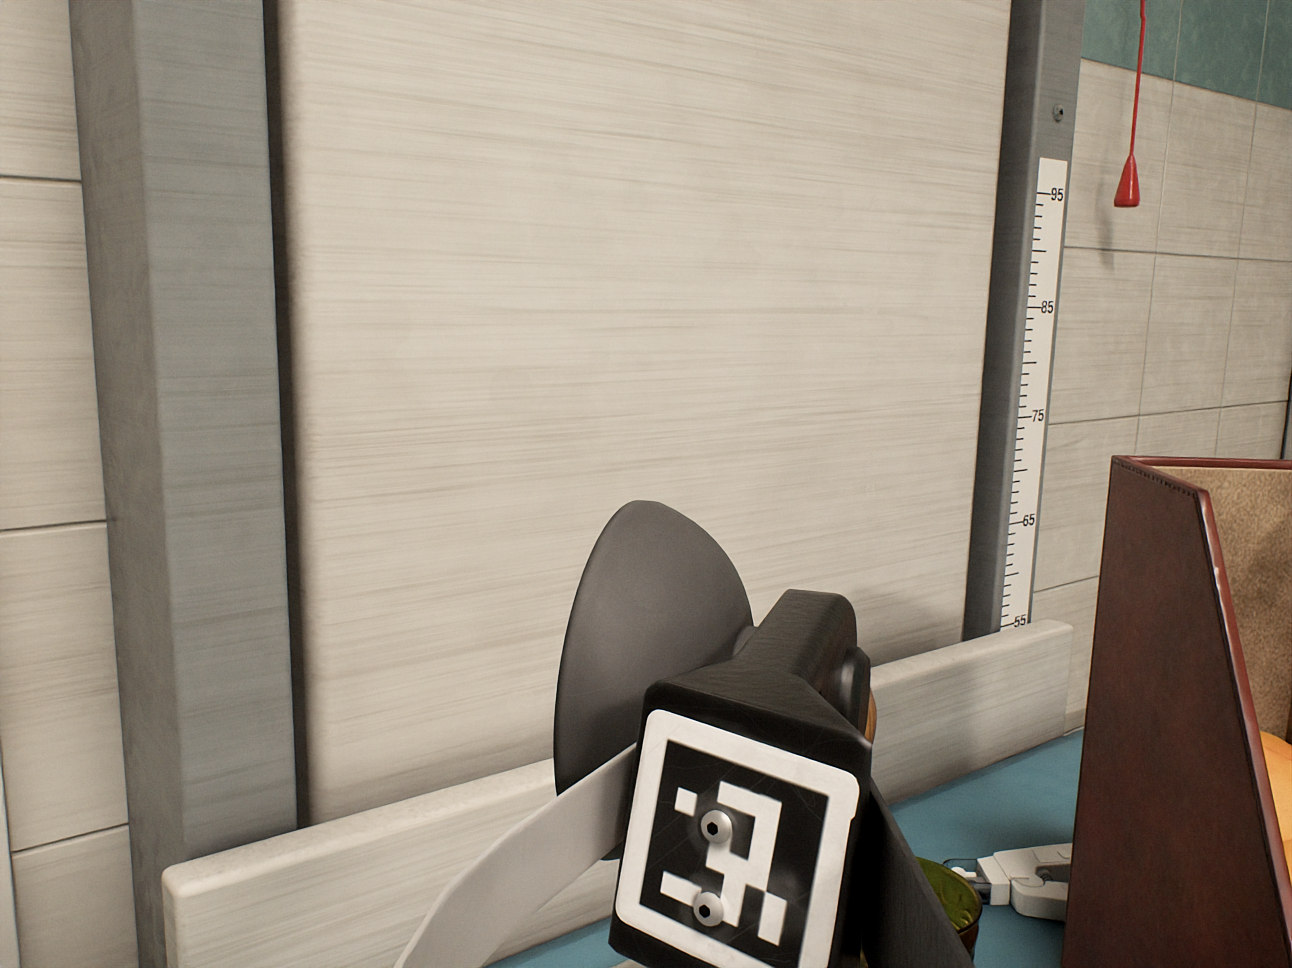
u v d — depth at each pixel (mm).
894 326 868
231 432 556
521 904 79
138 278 537
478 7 615
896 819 830
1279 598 593
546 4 640
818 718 79
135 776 652
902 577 925
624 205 695
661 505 118
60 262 613
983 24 874
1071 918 630
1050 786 891
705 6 708
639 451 734
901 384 884
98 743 667
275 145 580
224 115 530
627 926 87
